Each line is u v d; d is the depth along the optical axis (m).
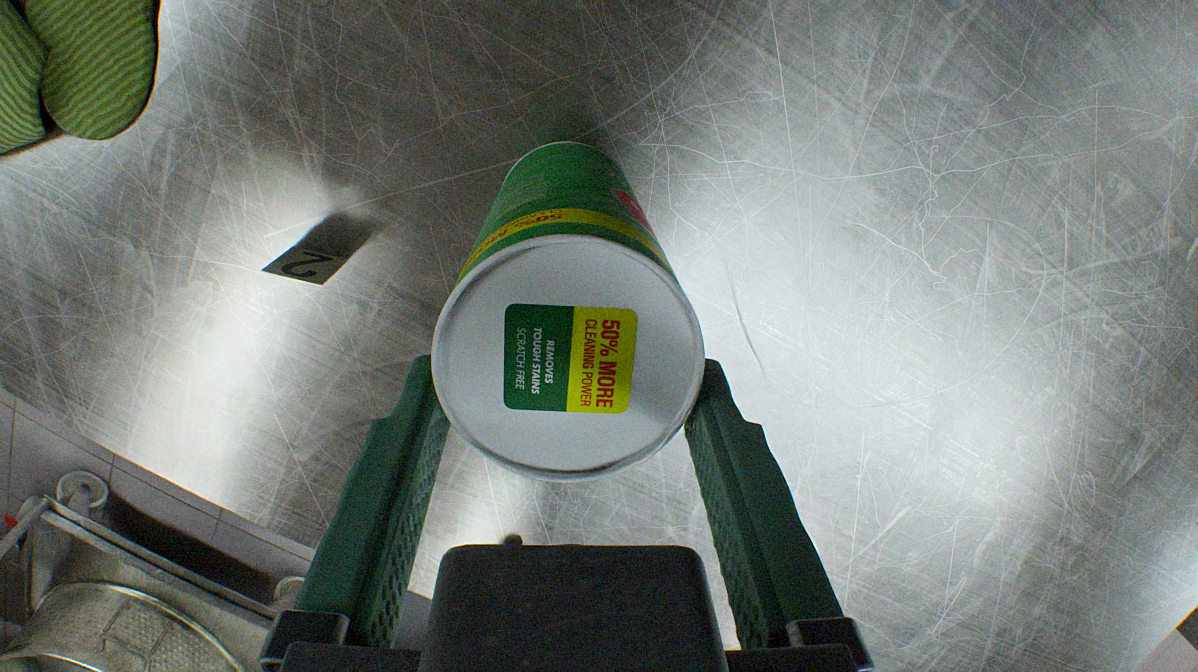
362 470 0.137
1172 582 0.464
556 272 0.152
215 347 0.344
